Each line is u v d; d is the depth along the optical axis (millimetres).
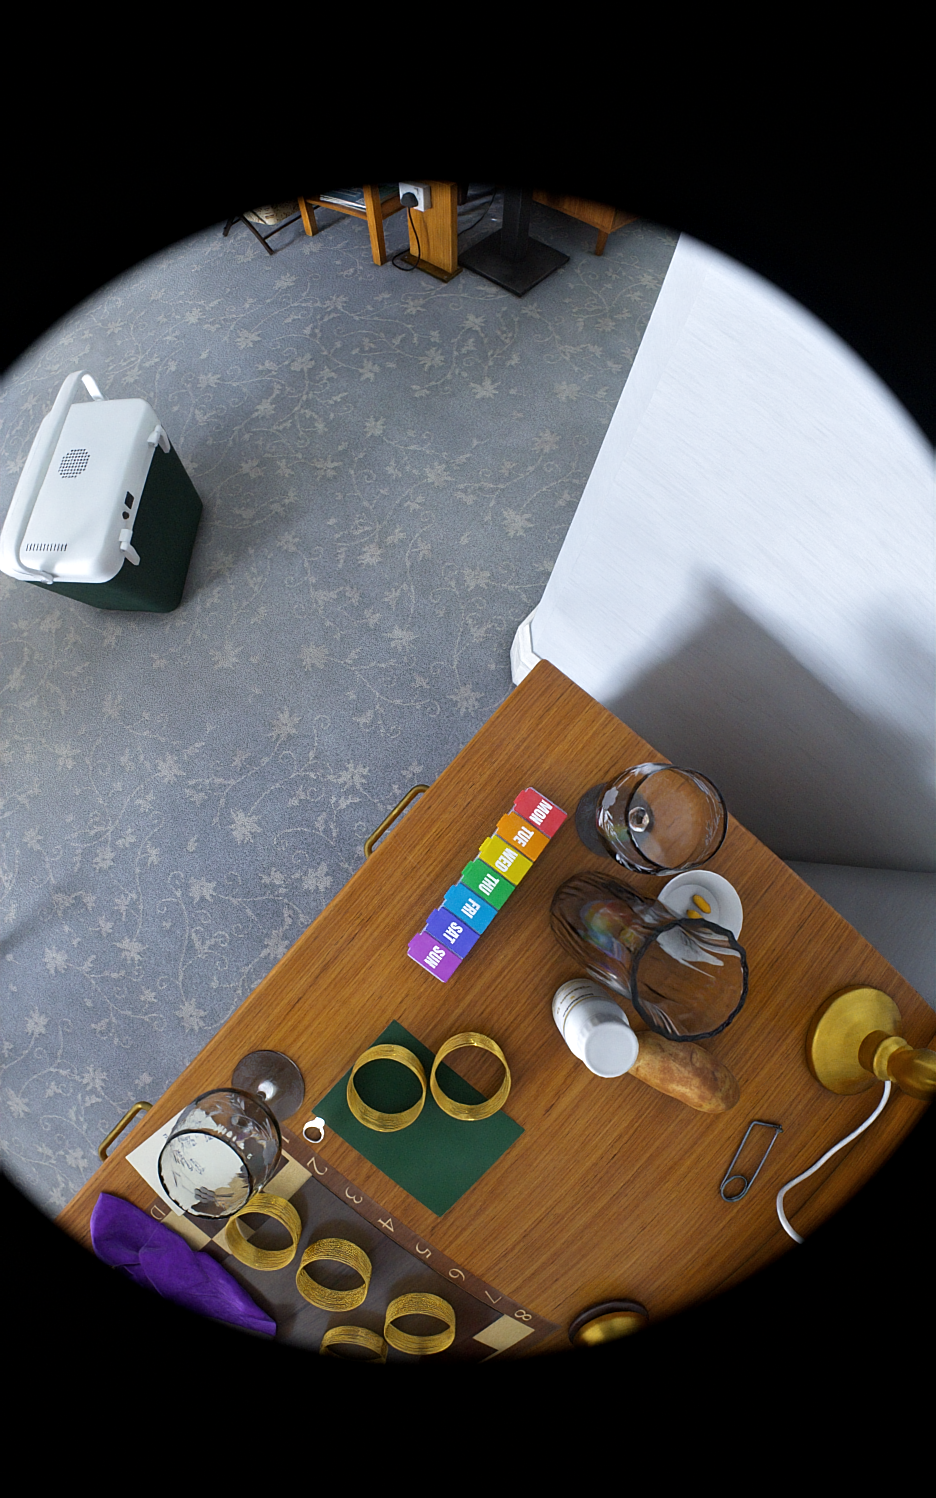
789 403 317
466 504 1292
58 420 882
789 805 793
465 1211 439
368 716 1242
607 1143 443
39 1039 1181
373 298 1371
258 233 1332
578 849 471
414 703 1243
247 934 1198
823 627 464
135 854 1223
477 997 460
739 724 719
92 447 960
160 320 1391
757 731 698
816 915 458
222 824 1225
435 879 471
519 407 1318
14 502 960
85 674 1273
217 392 1349
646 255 1377
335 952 467
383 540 1287
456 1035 455
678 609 613
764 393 324
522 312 1353
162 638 1276
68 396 887
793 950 456
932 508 290
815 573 422
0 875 1226
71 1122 1158
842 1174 415
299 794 1228
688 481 445
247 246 1418
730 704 696
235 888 1209
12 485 1343
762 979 454
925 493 286
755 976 454
